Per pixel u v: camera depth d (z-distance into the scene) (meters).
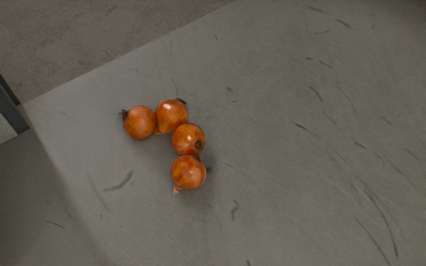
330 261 0.731
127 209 0.741
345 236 0.760
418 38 1.093
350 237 0.760
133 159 0.798
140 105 0.791
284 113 0.903
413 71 1.022
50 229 0.706
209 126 0.861
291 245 0.739
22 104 0.839
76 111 0.845
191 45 0.985
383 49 1.054
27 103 0.842
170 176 0.744
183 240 0.722
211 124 0.865
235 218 0.755
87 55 0.931
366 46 1.053
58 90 0.869
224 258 0.712
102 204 0.741
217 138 0.847
